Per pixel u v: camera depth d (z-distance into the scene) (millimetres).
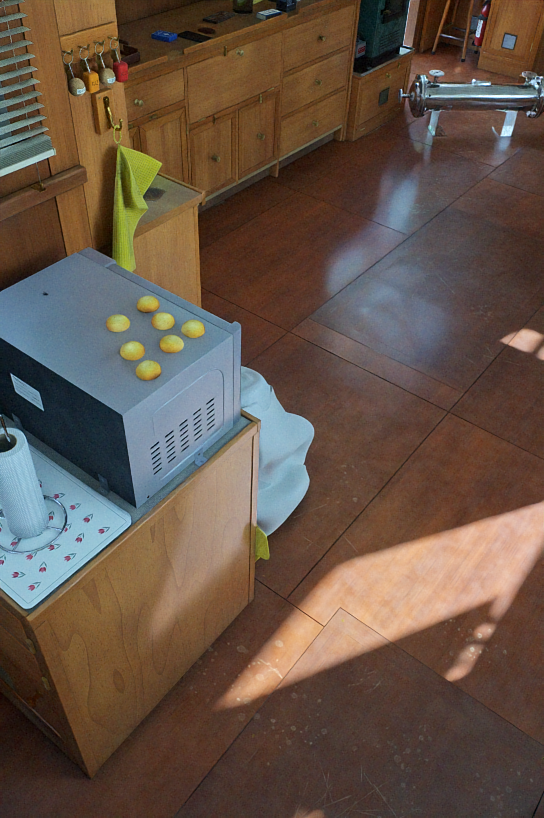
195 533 1561
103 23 1510
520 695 1900
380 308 3128
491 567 2185
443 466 2475
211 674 1903
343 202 3803
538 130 4597
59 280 1458
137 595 1472
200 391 1356
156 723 1805
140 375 1246
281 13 3432
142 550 1402
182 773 1724
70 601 1273
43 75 1383
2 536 1308
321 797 1699
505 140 4464
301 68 3712
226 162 3570
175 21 3315
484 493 2395
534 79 4373
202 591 1742
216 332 1359
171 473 1409
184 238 2050
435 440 2563
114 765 1730
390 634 2009
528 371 2863
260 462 2033
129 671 1611
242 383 2019
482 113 4761
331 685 1896
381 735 1809
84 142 1609
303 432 2218
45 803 1665
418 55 5536
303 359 2856
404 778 1738
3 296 1411
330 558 2182
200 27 3270
